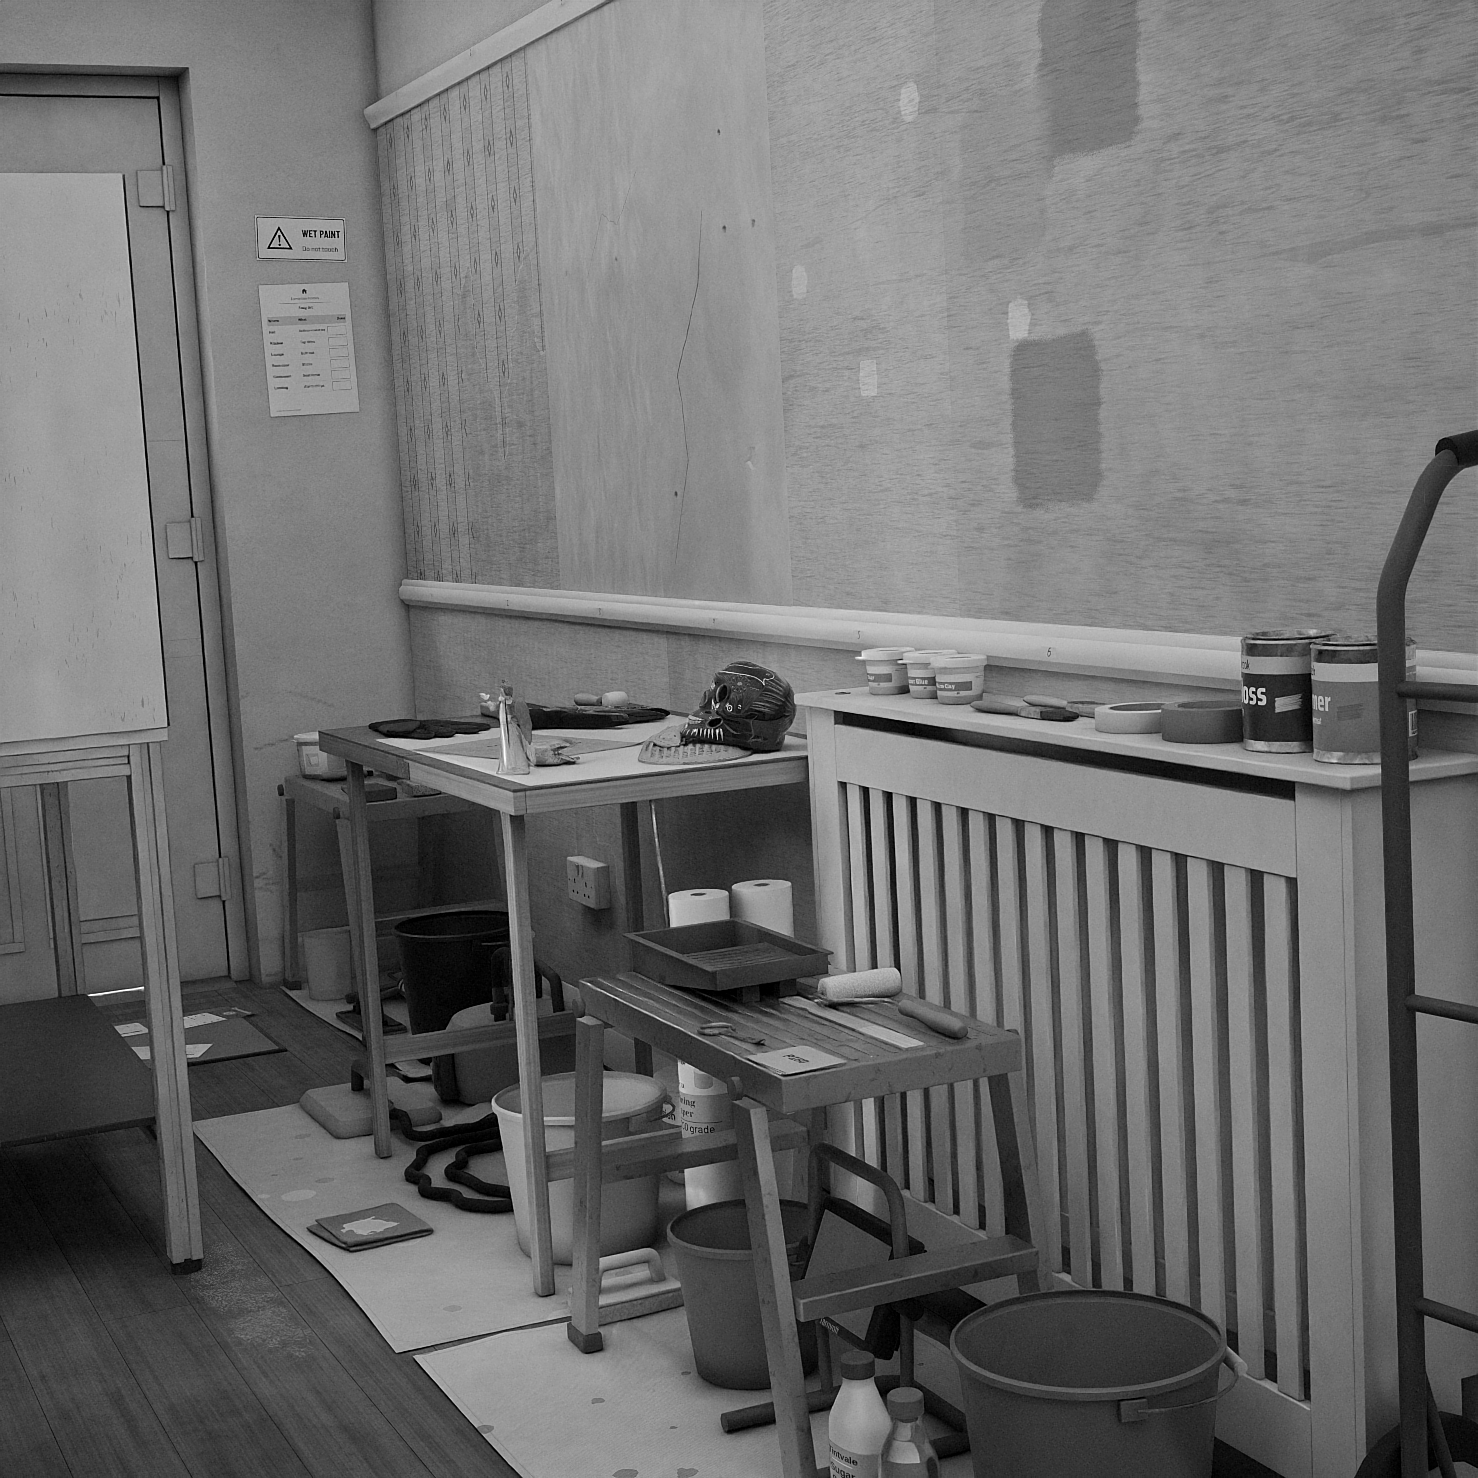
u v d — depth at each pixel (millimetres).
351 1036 4926
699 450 3923
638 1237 3440
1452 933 2294
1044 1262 2632
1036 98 2899
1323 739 2296
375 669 5500
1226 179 2575
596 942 4601
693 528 3977
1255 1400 2463
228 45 5233
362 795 3942
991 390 3063
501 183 4664
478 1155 4000
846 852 3222
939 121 3115
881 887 3123
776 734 3357
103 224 3282
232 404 5305
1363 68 2358
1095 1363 2530
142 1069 3771
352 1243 3523
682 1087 3253
